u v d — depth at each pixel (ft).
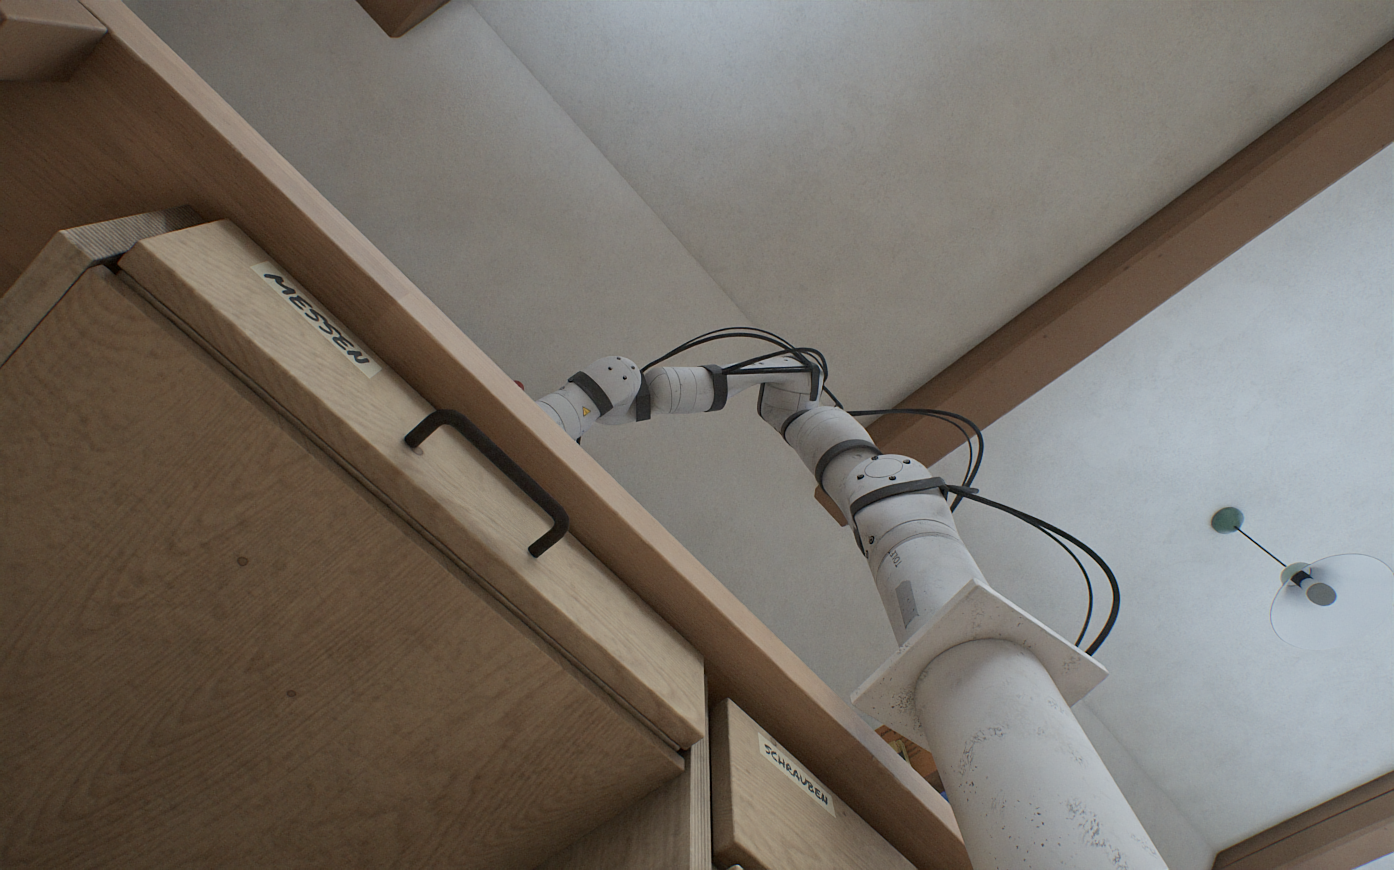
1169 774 9.295
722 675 1.893
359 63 5.721
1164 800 9.407
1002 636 1.898
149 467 1.320
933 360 7.282
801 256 6.909
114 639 1.461
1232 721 8.971
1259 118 6.453
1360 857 9.162
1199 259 6.454
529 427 1.646
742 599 6.896
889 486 2.654
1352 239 6.837
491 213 6.100
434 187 5.910
